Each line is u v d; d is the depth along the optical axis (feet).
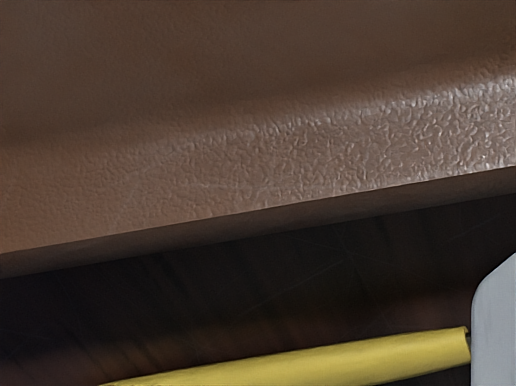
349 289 0.940
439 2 0.737
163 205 0.786
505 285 0.324
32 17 0.745
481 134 0.757
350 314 0.961
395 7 0.739
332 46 0.760
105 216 0.793
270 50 0.763
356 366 0.948
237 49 0.762
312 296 0.946
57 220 0.800
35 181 0.817
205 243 0.794
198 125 0.799
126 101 0.792
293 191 0.769
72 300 0.950
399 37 0.755
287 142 0.785
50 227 0.799
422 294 0.944
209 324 0.970
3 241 0.802
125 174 0.803
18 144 0.817
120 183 0.801
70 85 0.783
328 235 0.898
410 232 0.896
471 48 0.761
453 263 0.919
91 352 0.996
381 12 0.742
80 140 0.811
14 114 0.800
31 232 0.800
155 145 0.804
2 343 0.988
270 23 0.748
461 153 0.754
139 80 0.780
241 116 0.794
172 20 0.746
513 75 0.765
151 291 0.942
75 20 0.746
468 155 0.752
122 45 0.760
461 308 0.956
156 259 0.916
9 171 0.821
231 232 0.786
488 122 0.759
